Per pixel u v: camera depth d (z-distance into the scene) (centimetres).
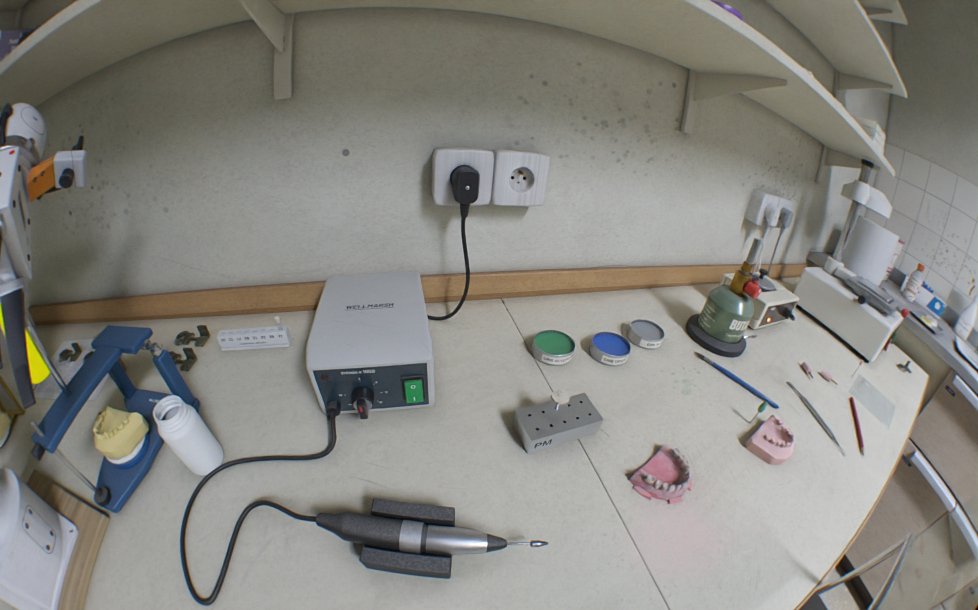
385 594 18.5
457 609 18.1
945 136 35.6
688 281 70.2
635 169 53.8
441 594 19.1
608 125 48.5
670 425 35.7
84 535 10.4
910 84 43.7
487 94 42.2
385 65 36.9
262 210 42.4
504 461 31.4
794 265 82.4
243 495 23.3
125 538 13.7
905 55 38.8
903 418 29.1
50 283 31.2
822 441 30.1
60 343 30.7
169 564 14.2
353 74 36.4
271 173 40.1
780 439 30.2
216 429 28.9
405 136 42.8
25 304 28.9
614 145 50.6
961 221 37.6
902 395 34.3
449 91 40.9
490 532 24.5
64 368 26.8
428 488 28.0
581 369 44.5
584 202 55.0
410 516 23.1
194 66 28.1
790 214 61.9
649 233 61.9
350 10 31.3
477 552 20.8
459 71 39.6
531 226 55.1
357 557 20.9
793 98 35.3
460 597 19.0
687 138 52.5
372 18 32.8
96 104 23.0
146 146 30.8
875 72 33.6
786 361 46.7
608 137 49.6
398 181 46.0
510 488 28.6
